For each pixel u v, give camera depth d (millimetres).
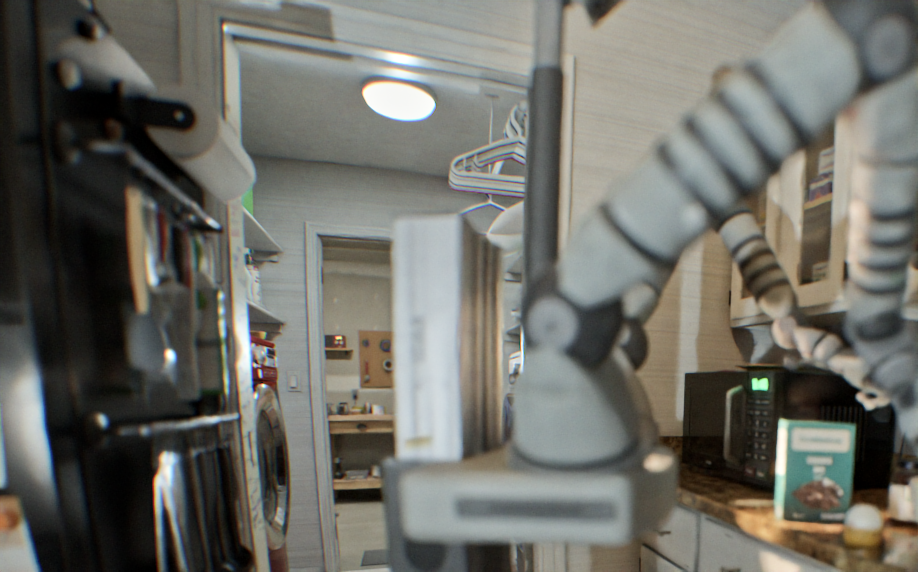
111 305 841
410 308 767
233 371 1364
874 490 1646
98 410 800
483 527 671
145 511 944
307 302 3149
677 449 1955
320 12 1276
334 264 5725
